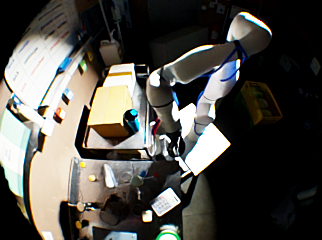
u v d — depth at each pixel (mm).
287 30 1526
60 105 623
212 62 280
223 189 1398
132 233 536
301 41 1294
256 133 1752
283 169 1433
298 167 1070
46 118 408
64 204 530
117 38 1469
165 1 1605
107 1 958
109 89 801
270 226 1023
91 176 663
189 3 1630
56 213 430
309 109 1294
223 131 1781
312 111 1215
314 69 1198
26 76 316
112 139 845
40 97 436
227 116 1903
